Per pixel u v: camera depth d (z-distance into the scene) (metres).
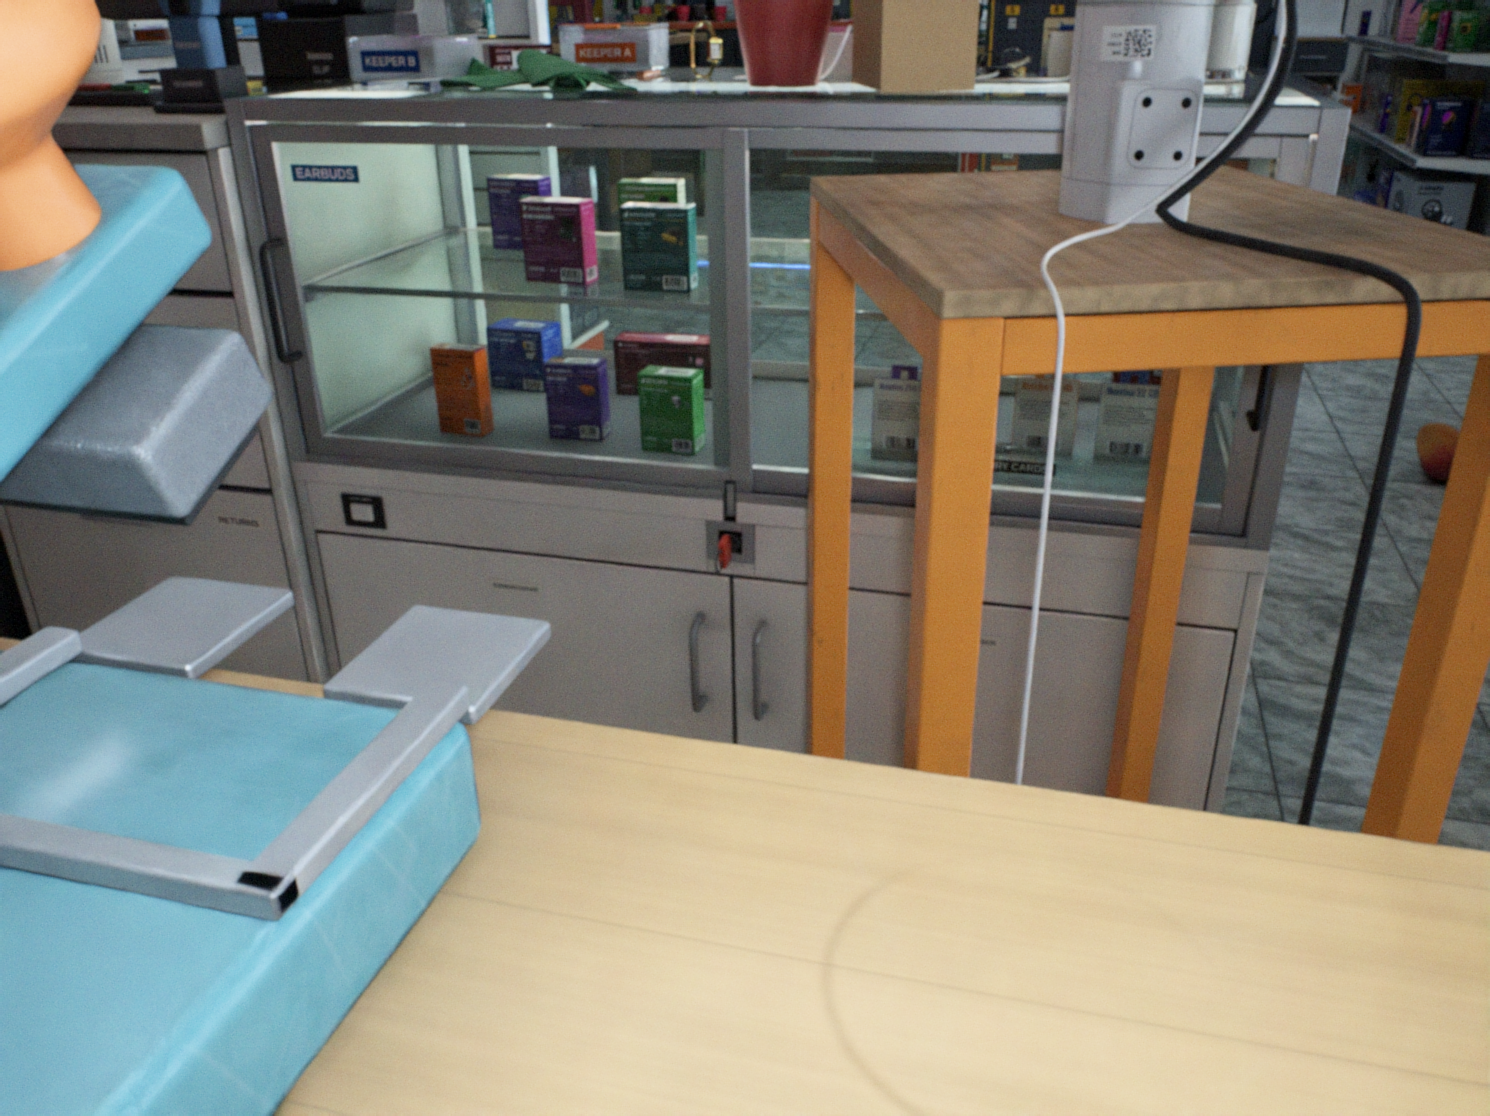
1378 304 0.697
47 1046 0.140
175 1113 0.140
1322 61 6.681
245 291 1.453
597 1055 0.175
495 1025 0.180
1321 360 0.706
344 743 0.196
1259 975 0.187
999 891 0.206
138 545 1.670
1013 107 1.159
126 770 0.190
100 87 1.618
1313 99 1.175
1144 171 0.835
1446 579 0.796
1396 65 5.016
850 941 0.196
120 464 0.153
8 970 0.151
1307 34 6.877
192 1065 0.142
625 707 1.586
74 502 0.162
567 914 0.202
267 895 0.156
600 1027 0.180
